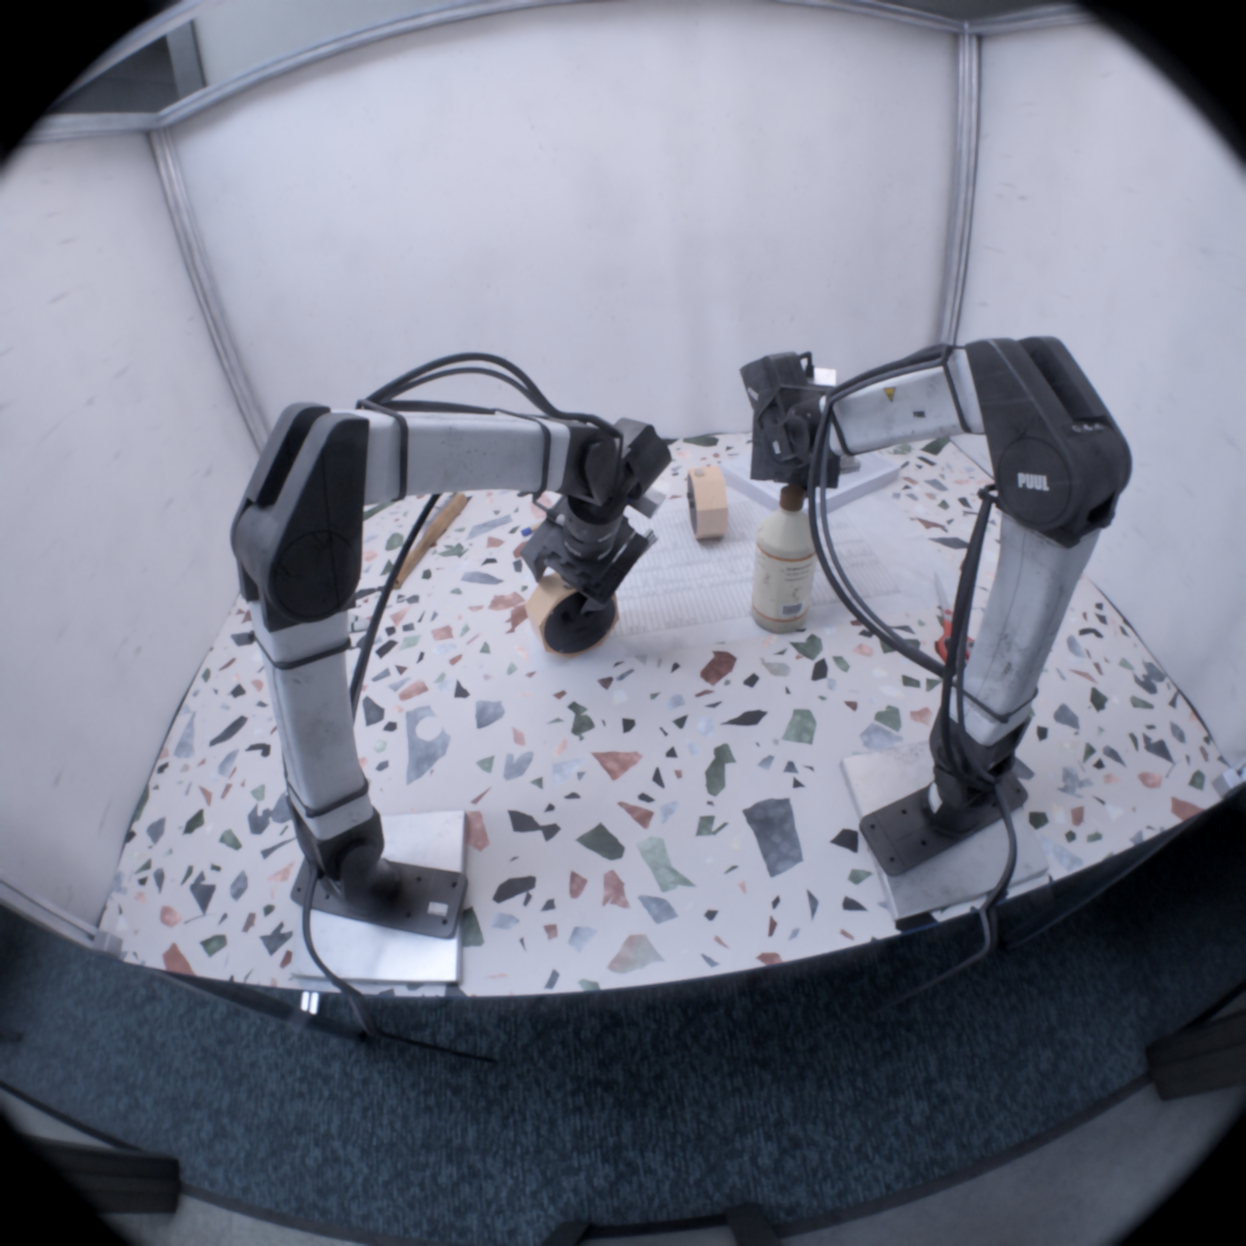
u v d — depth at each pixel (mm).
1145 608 647
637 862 543
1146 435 577
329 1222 672
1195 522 523
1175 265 422
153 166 571
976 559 322
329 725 373
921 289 954
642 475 532
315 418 310
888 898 473
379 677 758
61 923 407
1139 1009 786
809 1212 681
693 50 627
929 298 966
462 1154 813
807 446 487
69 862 463
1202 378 450
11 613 434
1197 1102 570
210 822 598
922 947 1035
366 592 903
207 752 681
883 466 986
